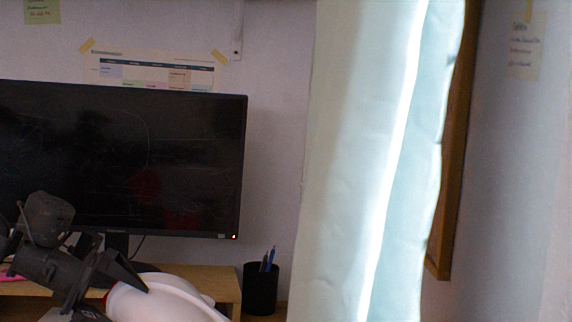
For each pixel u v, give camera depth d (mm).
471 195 1230
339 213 1004
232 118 1999
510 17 1128
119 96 1966
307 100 2223
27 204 1522
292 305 1050
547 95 1011
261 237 2274
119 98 1967
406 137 1046
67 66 2144
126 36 2147
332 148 1006
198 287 2048
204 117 1992
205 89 2190
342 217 1003
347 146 998
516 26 1106
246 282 2153
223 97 1989
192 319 1480
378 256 1068
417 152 1045
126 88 1967
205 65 2180
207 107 1989
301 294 1039
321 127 1015
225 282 2094
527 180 1052
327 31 1089
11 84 1940
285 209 2268
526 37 1075
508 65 1124
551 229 986
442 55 1023
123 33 2145
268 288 2147
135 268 2099
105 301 1610
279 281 2301
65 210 1530
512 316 1073
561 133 972
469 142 1248
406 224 1056
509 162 1107
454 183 1270
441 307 1327
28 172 1978
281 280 2301
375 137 985
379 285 1073
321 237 1016
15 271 1553
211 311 1523
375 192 988
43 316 2021
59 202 1548
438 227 1319
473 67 1243
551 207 986
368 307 1081
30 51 2129
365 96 989
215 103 1989
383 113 981
